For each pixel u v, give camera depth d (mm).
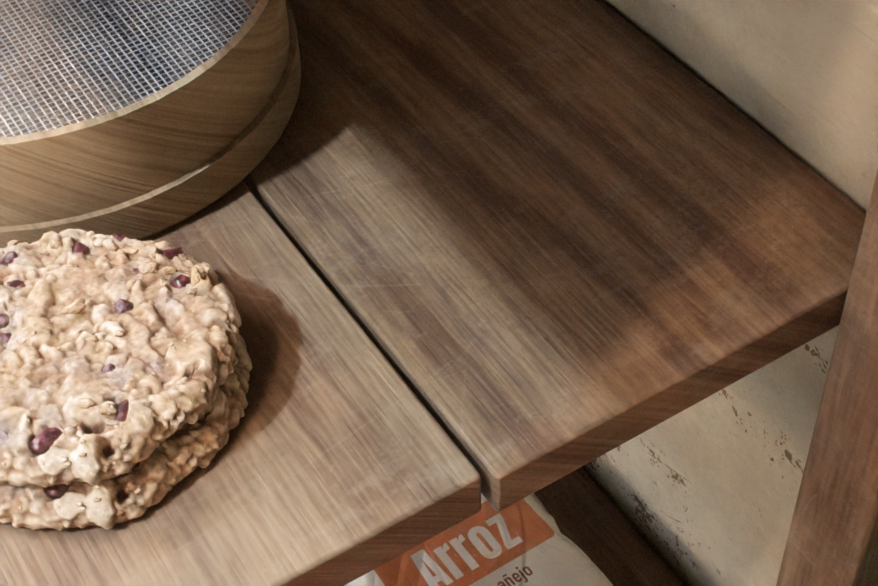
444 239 571
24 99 641
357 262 564
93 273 519
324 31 666
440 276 558
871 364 546
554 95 629
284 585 469
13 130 626
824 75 565
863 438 572
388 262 564
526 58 647
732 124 612
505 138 611
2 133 625
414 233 574
